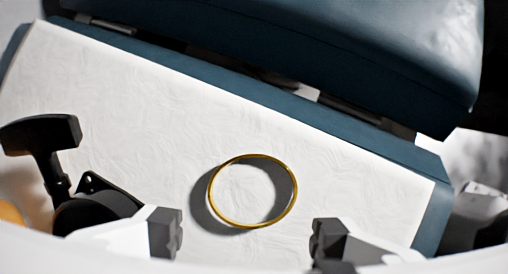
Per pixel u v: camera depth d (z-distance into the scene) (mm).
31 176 205
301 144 198
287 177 195
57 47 224
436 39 208
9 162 208
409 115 253
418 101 240
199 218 194
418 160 234
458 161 375
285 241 188
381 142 241
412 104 244
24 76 221
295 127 200
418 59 210
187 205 195
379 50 218
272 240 189
